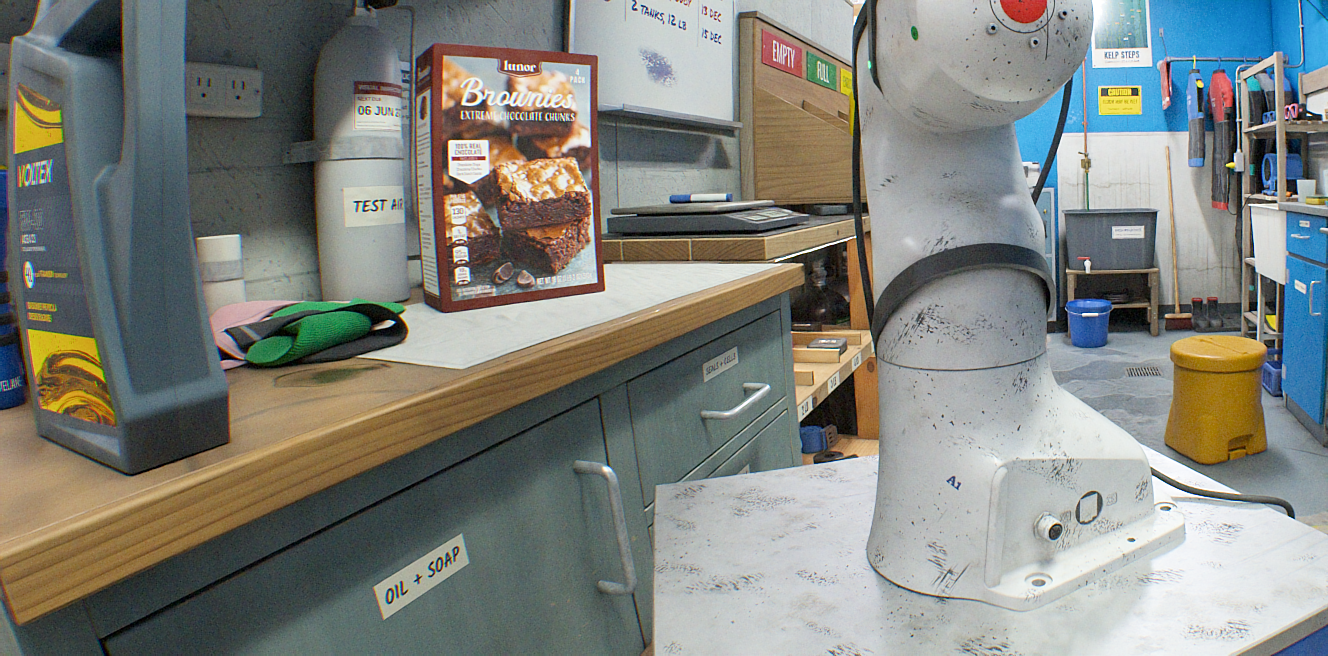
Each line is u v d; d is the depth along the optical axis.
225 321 0.438
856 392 1.865
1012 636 0.353
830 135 1.880
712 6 1.692
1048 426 0.423
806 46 2.291
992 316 0.401
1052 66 0.338
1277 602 0.368
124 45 0.173
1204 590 0.389
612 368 0.597
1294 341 2.768
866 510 0.510
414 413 0.337
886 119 0.444
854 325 1.852
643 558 0.613
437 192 0.596
